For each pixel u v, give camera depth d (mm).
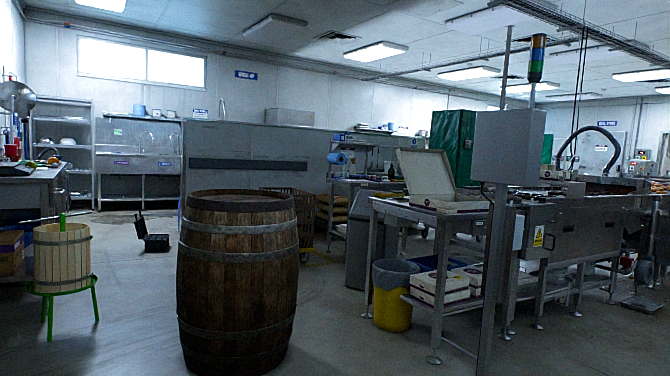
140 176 6843
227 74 7411
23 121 4106
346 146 4479
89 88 6299
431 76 9246
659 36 5440
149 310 2720
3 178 2373
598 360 2401
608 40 4894
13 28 5027
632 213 3357
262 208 1914
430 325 2748
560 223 2765
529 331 2747
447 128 5169
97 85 6351
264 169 5095
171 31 6680
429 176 2610
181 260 1966
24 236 2969
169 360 2125
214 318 1885
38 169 2948
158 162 6310
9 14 4787
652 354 2519
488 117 1892
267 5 5142
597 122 11075
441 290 2218
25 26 5794
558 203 2730
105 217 5652
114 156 5972
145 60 6693
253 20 5809
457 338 2578
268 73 7829
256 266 1895
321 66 8429
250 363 1971
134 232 4880
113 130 6542
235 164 4884
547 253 2669
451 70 8453
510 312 2604
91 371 1985
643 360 2434
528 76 1747
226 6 5274
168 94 6918
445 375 2139
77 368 2003
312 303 3009
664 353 2542
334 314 2835
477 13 4868
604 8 4573
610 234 3188
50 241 2218
